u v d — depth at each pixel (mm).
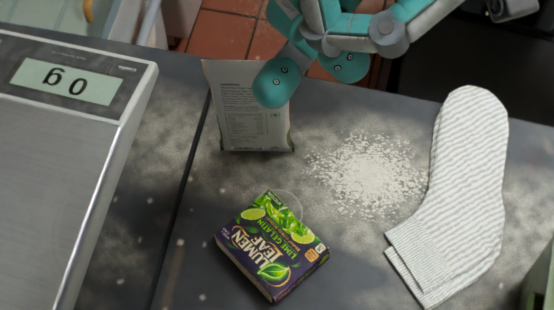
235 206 808
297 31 381
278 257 756
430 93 1590
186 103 858
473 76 1605
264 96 401
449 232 785
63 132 749
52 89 805
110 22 1260
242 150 832
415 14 362
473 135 828
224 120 734
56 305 681
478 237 782
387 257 783
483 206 795
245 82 678
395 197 810
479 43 1638
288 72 404
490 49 1632
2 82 808
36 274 691
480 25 1657
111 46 890
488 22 1652
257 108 709
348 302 766
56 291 685
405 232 786
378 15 366
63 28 1533
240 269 777
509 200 807
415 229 787
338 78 393
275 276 748
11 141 746
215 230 798
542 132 839
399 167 824
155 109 855
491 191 802
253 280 761
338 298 768
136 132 844
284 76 402
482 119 836
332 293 770
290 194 813
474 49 1632
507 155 828
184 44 1946
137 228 800
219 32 1959
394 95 859
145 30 1319
